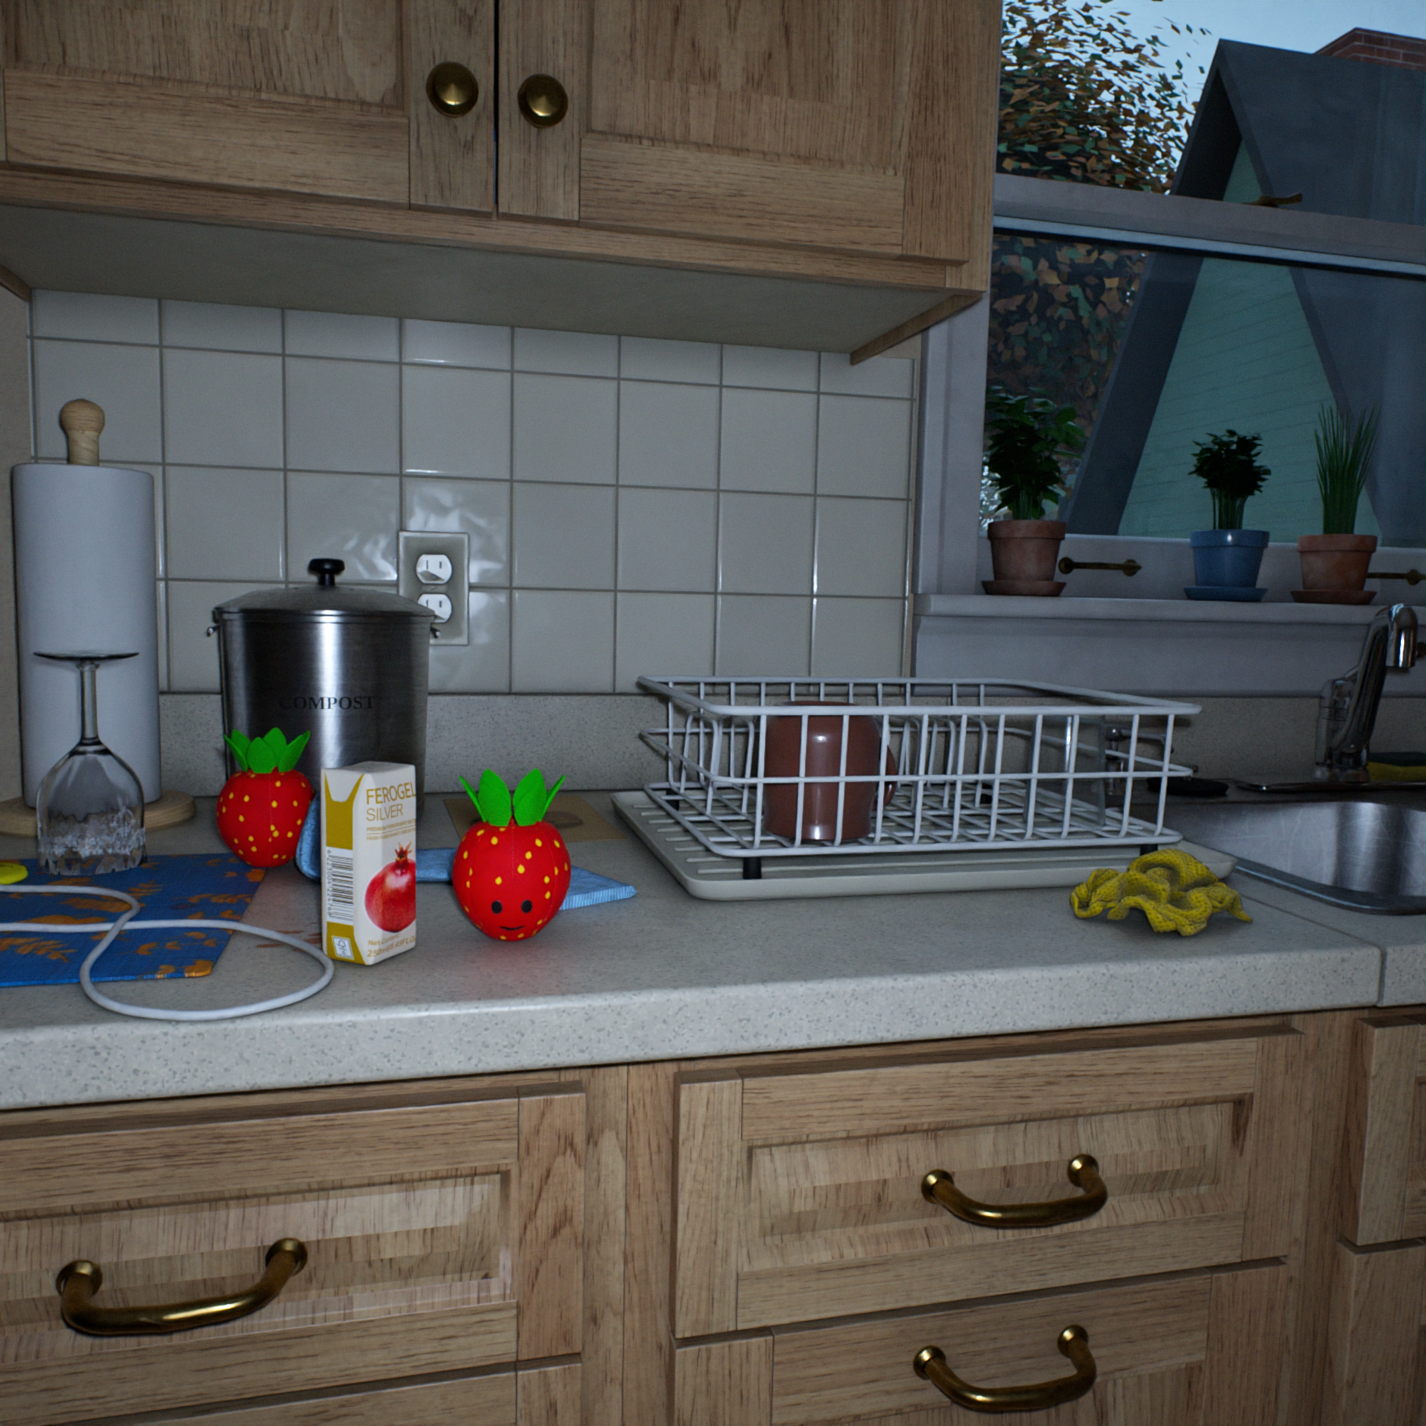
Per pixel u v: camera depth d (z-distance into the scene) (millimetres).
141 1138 567
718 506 1219
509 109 814
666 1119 652
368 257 923
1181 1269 727
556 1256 625
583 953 654
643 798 1110
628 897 776
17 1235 564
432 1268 615
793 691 1108
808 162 871
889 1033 626
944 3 882
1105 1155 706
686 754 1032
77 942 644
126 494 942
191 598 1103
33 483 915
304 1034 551
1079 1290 714
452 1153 605
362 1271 604
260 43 774
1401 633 1094
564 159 826
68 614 925
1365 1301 766
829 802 832
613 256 864
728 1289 652
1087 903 767
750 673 1246
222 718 1108
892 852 903
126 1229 575
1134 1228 715
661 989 597
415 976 607
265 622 928
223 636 961
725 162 854
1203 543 1366
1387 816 1237
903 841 851
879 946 680
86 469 919
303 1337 596
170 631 1102
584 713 1193
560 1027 581
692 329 1143
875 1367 681
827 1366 673
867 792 846
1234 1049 719
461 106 778
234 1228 586
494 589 1171
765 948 671
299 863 791
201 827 973
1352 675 1308
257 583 1116
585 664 1202
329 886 620
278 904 740
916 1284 681
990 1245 691
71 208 783
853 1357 676
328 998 572
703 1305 649
